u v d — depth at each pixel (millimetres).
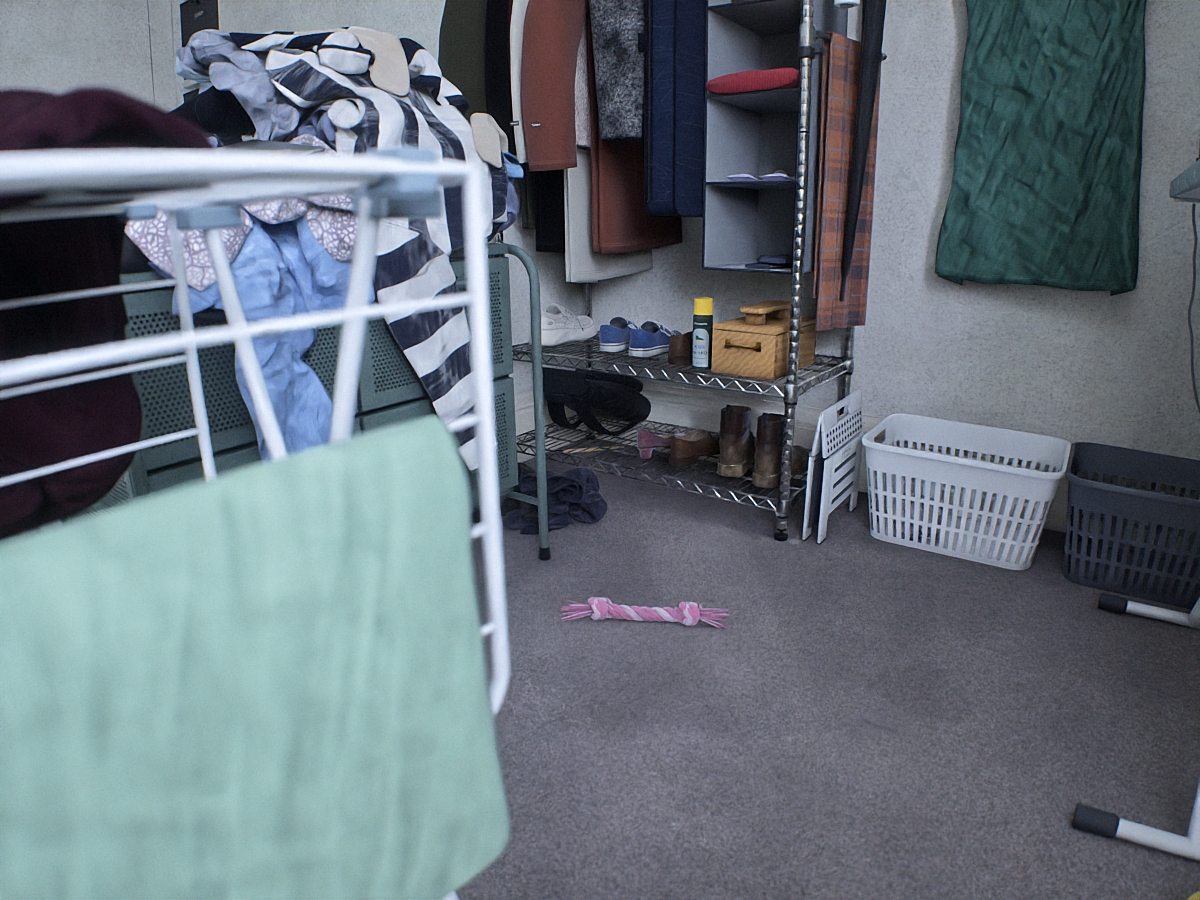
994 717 1108
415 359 1284
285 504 327
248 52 1216
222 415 1050
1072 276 1593
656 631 1383
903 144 1796
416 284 1241
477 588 1543
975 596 1487
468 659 434
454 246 1308
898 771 1004
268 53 1253
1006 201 1625
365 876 388
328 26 2346
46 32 2514
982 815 911
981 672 1228
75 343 580
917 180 1801
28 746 235
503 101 1768
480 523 1874
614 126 1620
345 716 363
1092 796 923
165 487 993
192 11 2862
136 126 307
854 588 1535
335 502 346
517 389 2298
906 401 1966
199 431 680
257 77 1176
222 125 1304
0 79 2418
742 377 2233
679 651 1317
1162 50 1406
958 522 1852
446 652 417
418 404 1370
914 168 1797
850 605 1467
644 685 1219
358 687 367
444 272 1301
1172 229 1497
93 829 259
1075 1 1410
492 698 497
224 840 312
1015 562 1624
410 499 382
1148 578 1522
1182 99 1412
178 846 293
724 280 2184
